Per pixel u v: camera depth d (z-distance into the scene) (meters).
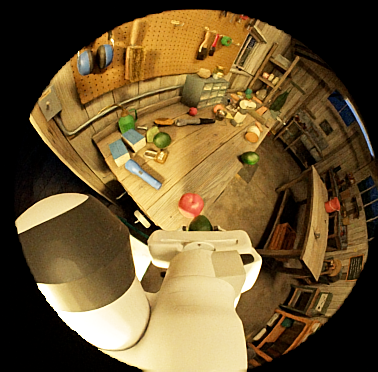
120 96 0.353
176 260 0.128
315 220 0.706
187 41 0.246
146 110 0.521
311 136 1.891
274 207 1.687
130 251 0.061
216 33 0.228
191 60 0.388
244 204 1.544
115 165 0.406
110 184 0.777
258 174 1.832
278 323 0.733
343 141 1.145
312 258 0.557
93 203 0.051
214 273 0.101
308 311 0.530
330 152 1.673
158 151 0.451
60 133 0.215
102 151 0.408
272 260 1.122
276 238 1.135
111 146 0.376
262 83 1.361
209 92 0.581
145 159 0.449
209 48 0.341
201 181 0.477
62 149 0.268
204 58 0.412
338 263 0.643
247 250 0.170
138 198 0.390
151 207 0.392
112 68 0.192
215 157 0.542
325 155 1.858
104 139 0.430
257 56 0.610
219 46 0.344
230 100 0.794
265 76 0.887
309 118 1.675
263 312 1.000
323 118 1.336
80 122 0.278
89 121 0.307
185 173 0.471
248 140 0.669
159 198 0.416
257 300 1.078
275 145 2.436
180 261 0.122
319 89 0.905
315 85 0.915
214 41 0.281
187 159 0.498
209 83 0.528
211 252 0.137
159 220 0.384
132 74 0.250
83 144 0.368
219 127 0.643
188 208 0.351
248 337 0.766
